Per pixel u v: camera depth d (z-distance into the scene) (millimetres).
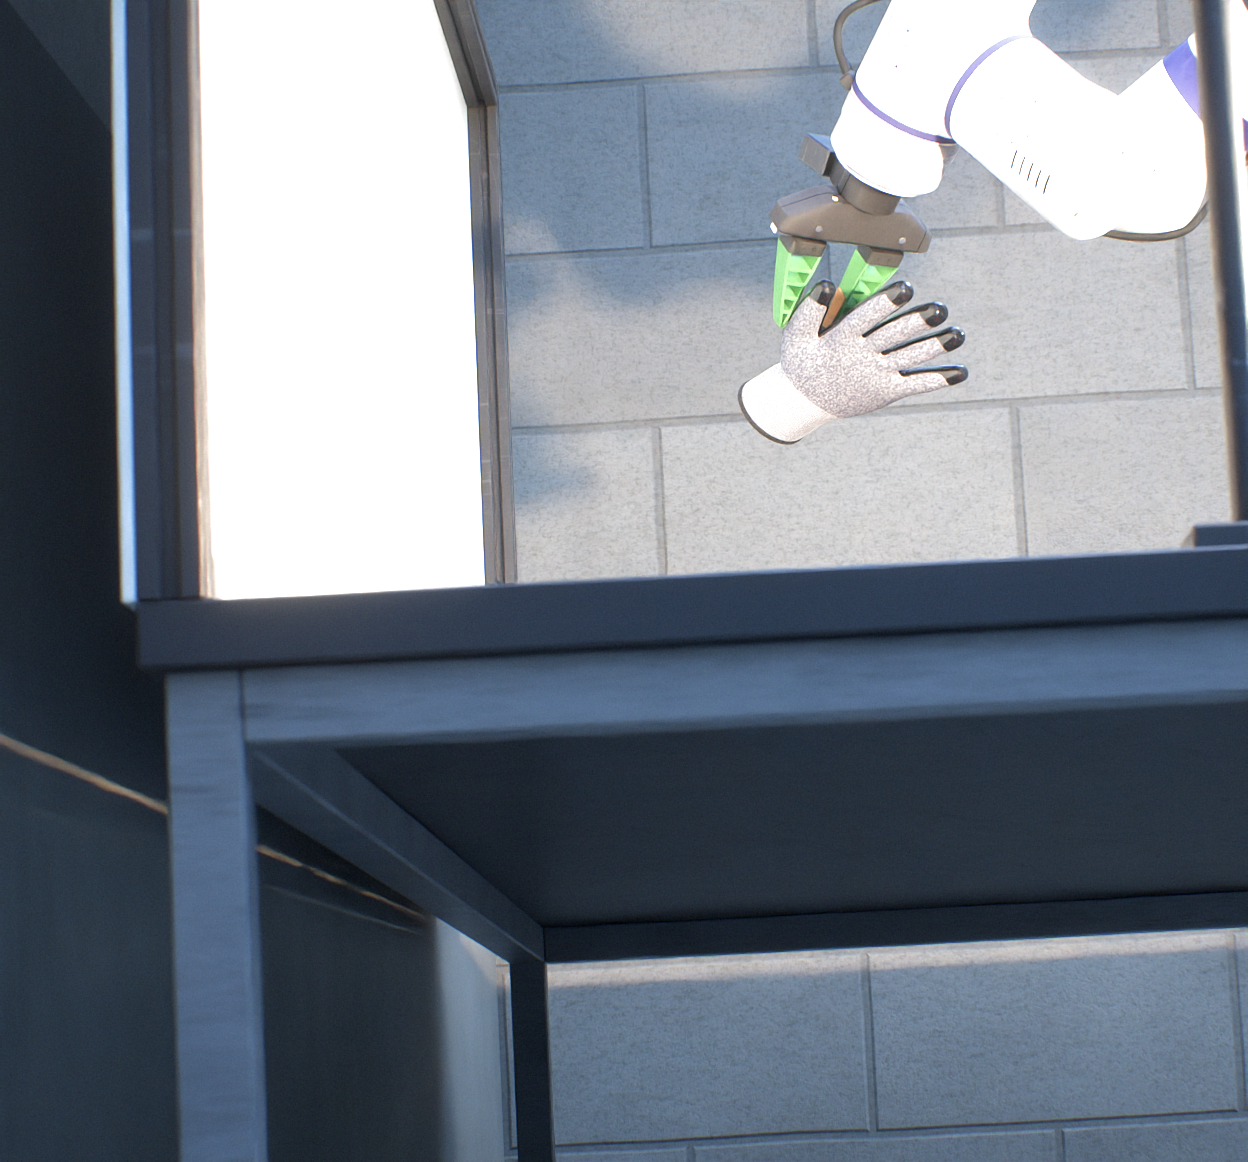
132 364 1533
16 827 1760
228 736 1516
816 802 2252
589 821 2303
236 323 1857
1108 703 1525
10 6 1842
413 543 2738
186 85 1553
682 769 2017
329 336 2263
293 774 1670
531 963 3337
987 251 3993
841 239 2827
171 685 1520
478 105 3490
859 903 3233
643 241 4013
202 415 1536
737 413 3976
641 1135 3852
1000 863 2841
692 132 4031
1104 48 4025
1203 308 3971
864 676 1515
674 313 3998
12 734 1764
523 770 1981
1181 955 3856
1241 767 2170
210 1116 1490
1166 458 3945
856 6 2774
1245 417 1552
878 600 1510
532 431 3983
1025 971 3862
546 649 1513
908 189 2775
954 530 3943
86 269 1997
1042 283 3984
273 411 1983
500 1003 3882
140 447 1527
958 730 1893
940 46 2697
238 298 1868
